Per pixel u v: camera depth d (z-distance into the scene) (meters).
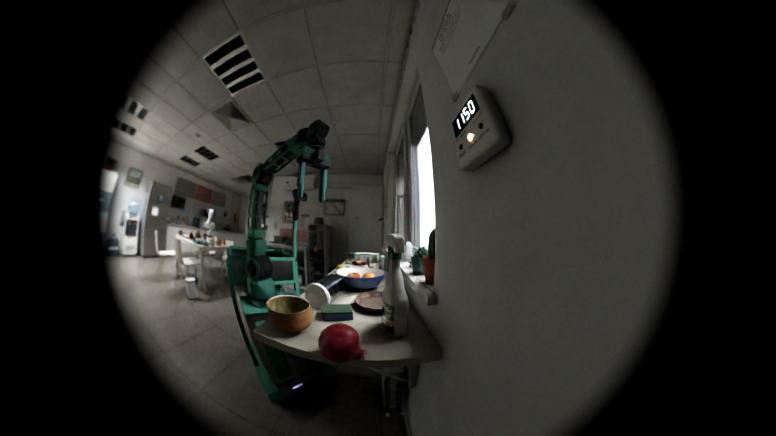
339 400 0.375
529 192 0.107
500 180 0.150
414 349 0.244
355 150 2.445
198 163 1.406
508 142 0.122
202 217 2.084
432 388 0.197
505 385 0.054
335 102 1.340
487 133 0.133
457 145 0.204
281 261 0.735
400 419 0.267
